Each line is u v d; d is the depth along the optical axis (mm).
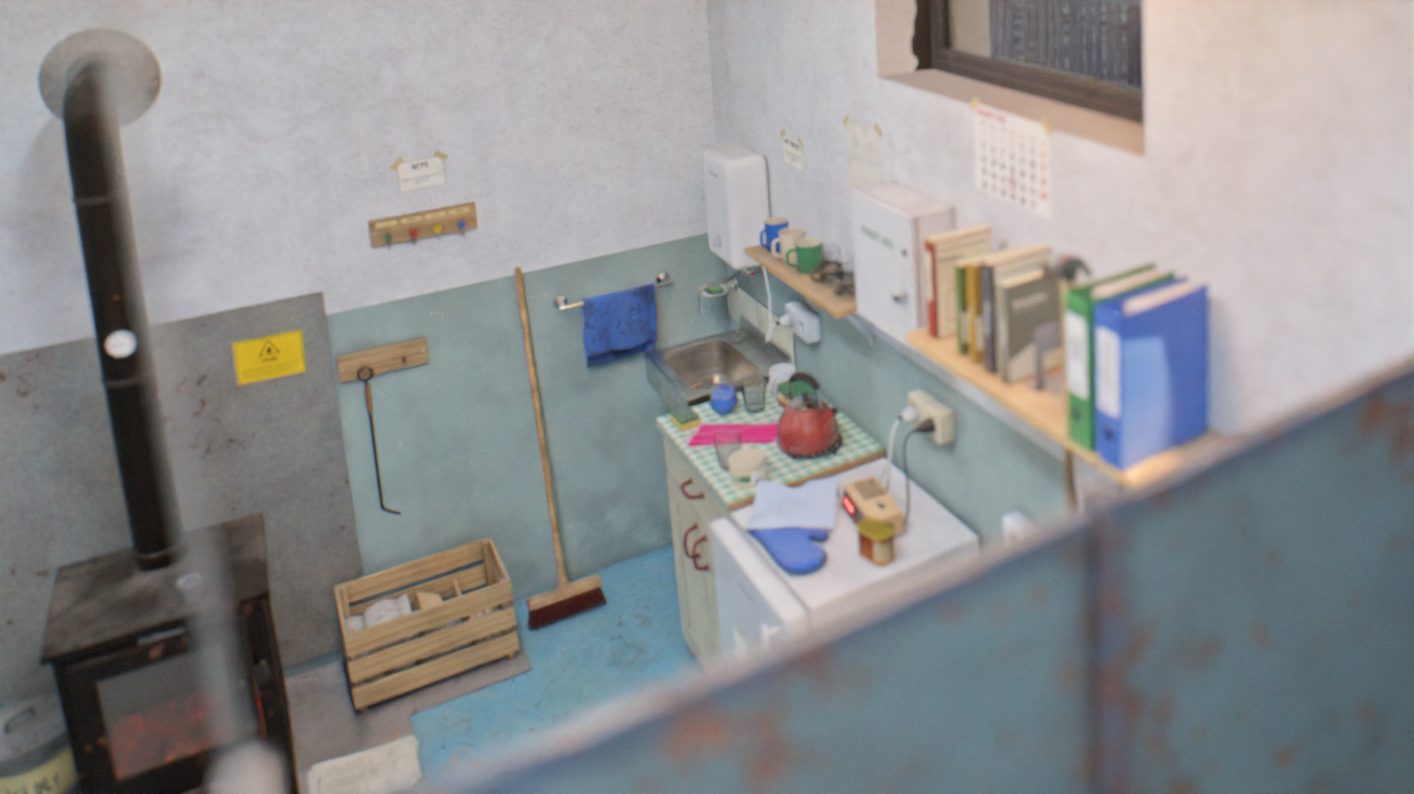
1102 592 1174
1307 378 1978
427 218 3714
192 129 3324
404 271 3701
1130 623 1226
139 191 619
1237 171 2070
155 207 3285
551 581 4070
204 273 3372
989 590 1107
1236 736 1352
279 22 3433
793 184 3728
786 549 2865
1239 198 2072
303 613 3574
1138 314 2021
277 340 3475
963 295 2518
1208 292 2133
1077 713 1193
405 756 3243
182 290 3341
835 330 3578
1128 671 1232
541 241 3951
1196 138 2149
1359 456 1437
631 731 894
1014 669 1136
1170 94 2197
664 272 4212
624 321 4057
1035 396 2335
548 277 3975
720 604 3044
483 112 3803
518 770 843
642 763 912
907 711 1063
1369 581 1479
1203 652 1301
